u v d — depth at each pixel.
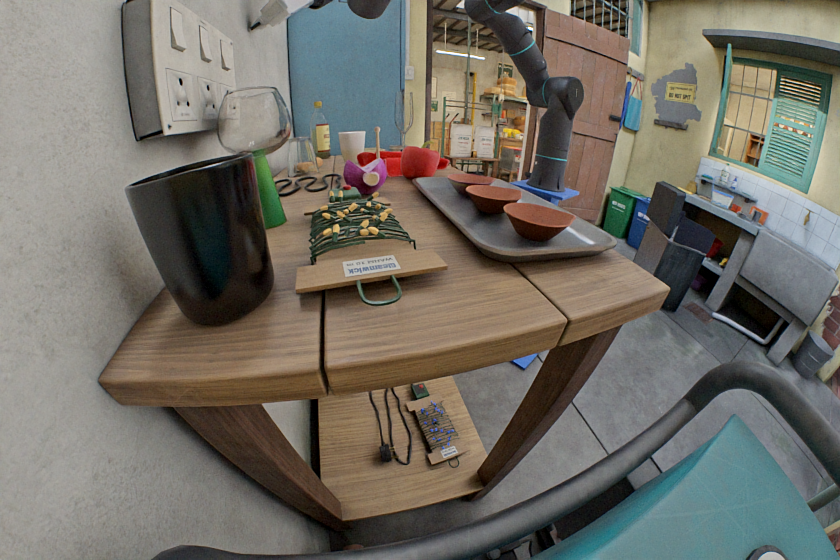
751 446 0.076
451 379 0.826
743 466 0.069
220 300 0.143
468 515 0.600
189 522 0.140
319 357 0.142
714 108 1.198
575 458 0.709
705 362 0.948
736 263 1.100
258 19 0.364
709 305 1.344
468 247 0.258
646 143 2.046
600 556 0.065
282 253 0.247
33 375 0.057
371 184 0.385
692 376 0.895
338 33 0.765
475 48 5.539
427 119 1.770
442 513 0.610
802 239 0.702
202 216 0.116
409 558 0.100
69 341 0.088
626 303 0.181
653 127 1.902
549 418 0.335
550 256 0.229
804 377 0.586
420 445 0.637
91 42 0.071
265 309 0.174
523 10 3.449
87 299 0.107
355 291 0.194
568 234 0.297
